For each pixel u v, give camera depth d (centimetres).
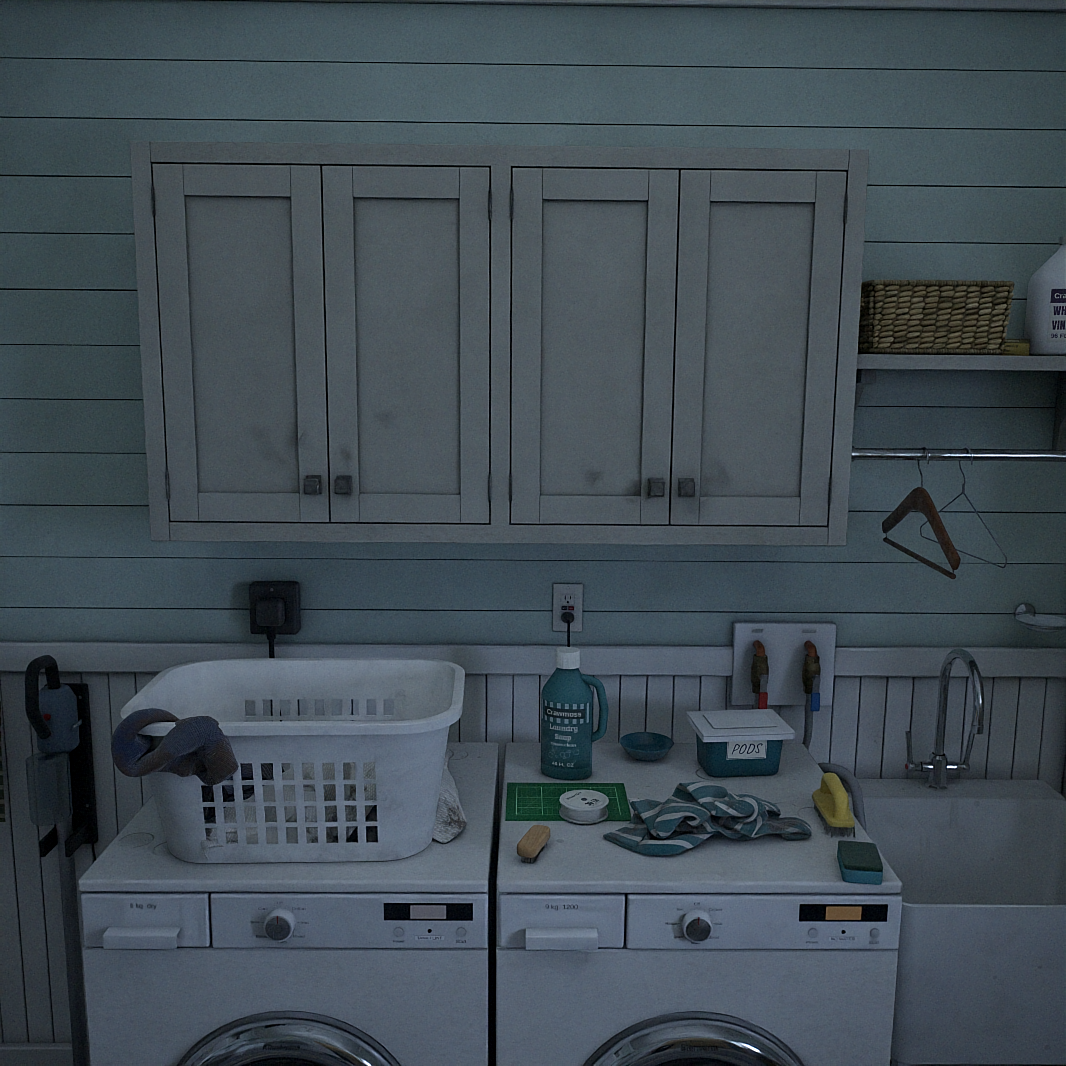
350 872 178.1
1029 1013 197.5
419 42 225.0
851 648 246.7
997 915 192.8
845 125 228.8
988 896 242.7
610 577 244.9
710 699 250.1
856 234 200.1
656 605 246.2
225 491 207.7
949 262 233.9
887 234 232.7
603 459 207.5
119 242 231.2
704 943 177.5
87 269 232.0
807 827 192.1
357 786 177.1
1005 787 246.5
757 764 220.0
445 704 204.7
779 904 176.4
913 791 243.7
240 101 226.6
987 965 195.1
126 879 175.1
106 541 242.2
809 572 245.3
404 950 177.6
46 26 223.6
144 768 168.0
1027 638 248.5
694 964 178.5
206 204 198.6
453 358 203.9
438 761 181.3
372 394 204.9
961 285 213.0
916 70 227.1
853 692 250.2
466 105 227.2
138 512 241.1
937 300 213.8
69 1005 252.9
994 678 250.1
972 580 246.0
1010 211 232.2
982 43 226.3
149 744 172.0
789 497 208.4
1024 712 251.5
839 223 199.7
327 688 208.0
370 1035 180.1
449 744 237.6
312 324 201.7
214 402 204.8
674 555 244.2
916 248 233.3
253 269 200.7
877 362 213.5
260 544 242.7
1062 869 239.4
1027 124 229.2
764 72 226.8
